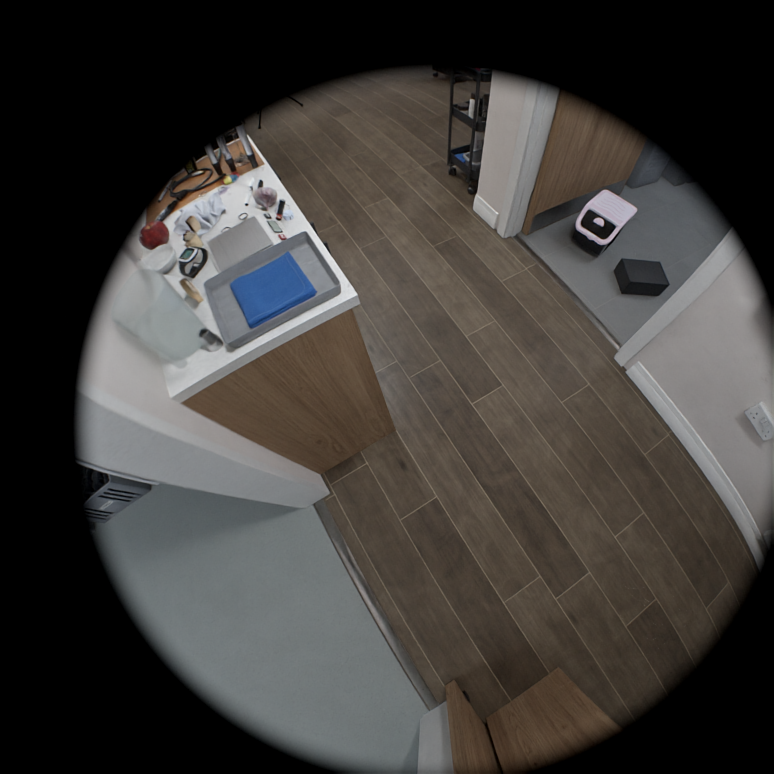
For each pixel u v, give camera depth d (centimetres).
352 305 63.7
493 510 136.1
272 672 114.3
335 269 64.1
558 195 168.8
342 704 111.3
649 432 147.7
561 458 143.5
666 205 204.5
